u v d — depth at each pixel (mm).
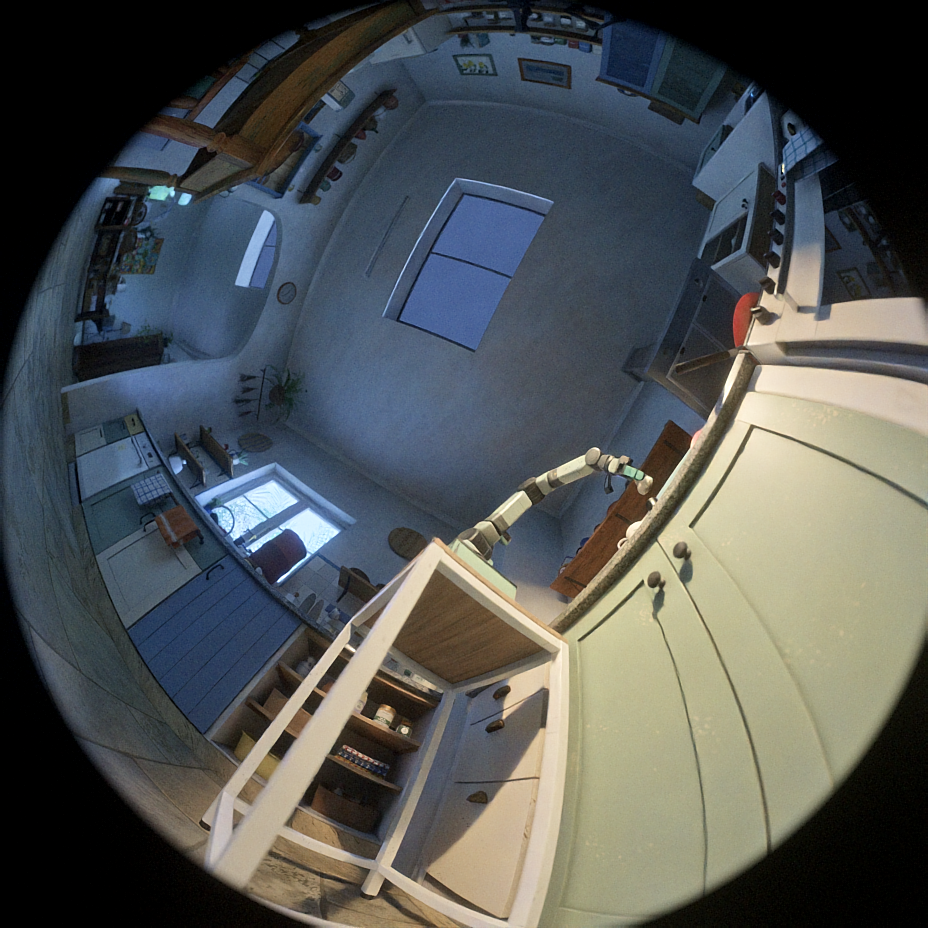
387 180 1970
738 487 320
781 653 120
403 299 2794
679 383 1010
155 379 1253
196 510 1035
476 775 445
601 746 268
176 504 928
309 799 425
